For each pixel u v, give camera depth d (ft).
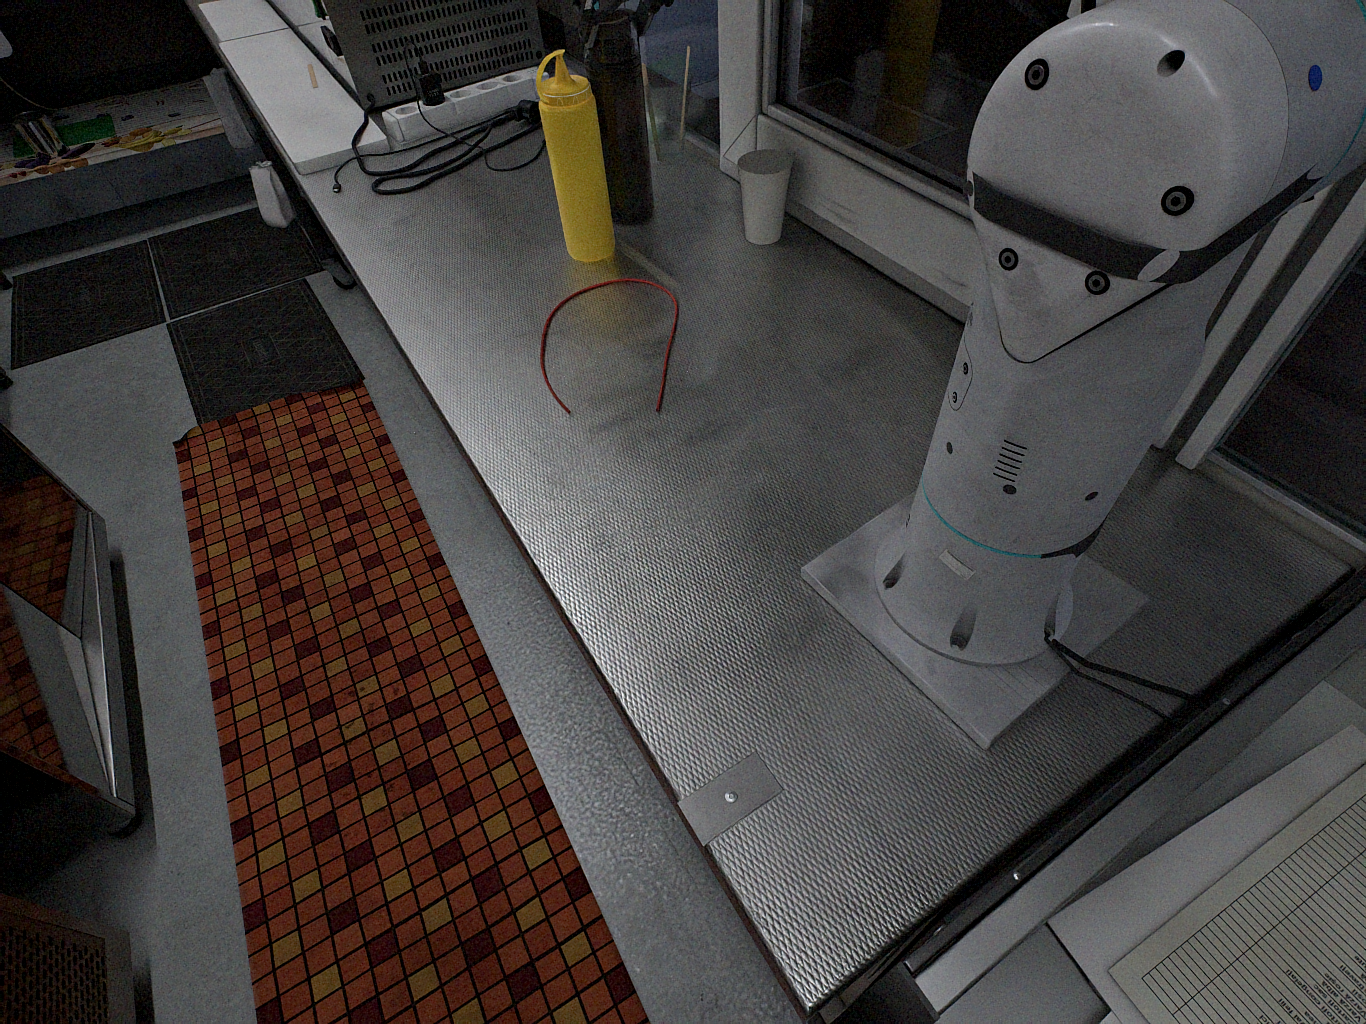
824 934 1.512
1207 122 0.855
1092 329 1.163
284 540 5.657
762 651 1.953
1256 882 1.574
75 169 8.334
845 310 2.964
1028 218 1.074
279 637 5.069
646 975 3.644
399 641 4.992
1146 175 0.925
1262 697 1.561
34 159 8.299
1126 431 1.292
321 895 3.960
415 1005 3.606
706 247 3.351
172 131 8.662
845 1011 1.324
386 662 4.889
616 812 4.171
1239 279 1.983
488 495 2.459
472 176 3.972
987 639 1.798
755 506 2.295
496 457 2.507
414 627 5.060
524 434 2.577
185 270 8.476
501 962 3.704
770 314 2.975
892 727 1.795
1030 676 1.811
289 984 3.698
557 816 4.160
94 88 9.388
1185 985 1.462
